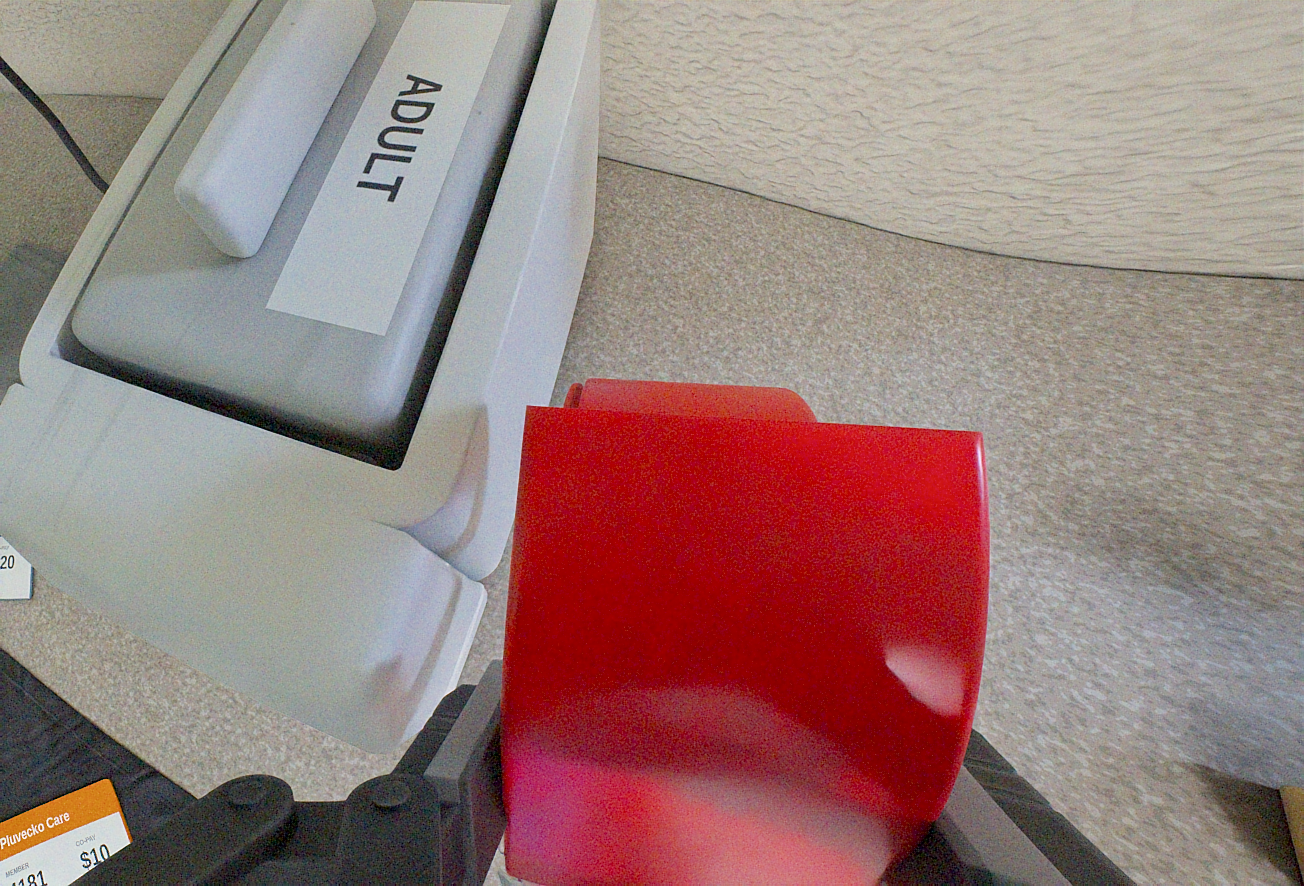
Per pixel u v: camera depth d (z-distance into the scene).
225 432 0.143
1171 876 0.165
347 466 0.132
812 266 0.263
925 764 0.051
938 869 0.054
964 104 0.194
